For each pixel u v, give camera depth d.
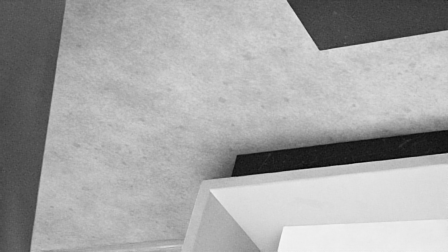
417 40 1.653
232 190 1.856
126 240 2.257
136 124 1.949
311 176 1.792
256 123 1.881
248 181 1.842
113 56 1.819
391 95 1.759
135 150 2.010
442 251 1.772
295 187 1.814
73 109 1.952
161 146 1.985
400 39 1.659
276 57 1.743
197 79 1.822
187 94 1.857
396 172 1.731
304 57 1.731
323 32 1.673
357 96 1.777
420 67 1.697
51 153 2.070
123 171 2.069
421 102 1.758
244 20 1.693
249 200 1.869
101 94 1.903
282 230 1.919
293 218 1.885
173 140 1.964
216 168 2.004
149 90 1.869
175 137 1.956
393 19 1.623
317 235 1.874
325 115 1.829
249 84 1.806
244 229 1.941
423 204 1.781
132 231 2.226
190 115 1.900
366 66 1.719
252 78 1.793
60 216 2.236
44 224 2.272
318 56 1.723
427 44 1.655
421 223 1.811
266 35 1.709
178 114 1.904
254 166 1.927
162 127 1.941
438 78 1.707
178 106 1.887
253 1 1.658
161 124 1.935
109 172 2.081
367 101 1.781
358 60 1.712
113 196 2.141
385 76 1.728
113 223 2.217
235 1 1.665
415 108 1.771
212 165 1.999
